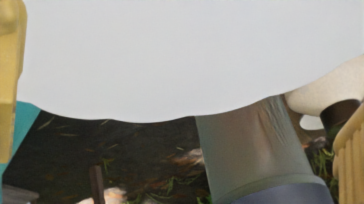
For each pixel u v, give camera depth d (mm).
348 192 153
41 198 3000
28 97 289
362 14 289
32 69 268
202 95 329
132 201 3365
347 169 160
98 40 259
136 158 2809
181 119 2531
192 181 3258
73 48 260
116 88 300
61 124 2327
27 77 273
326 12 280
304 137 751
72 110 311
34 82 278
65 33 249
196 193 3384
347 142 167
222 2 254
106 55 271
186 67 297
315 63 324
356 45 316
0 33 129
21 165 2590
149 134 2597
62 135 2416
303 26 287
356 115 165
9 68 123
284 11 271
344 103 351
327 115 356
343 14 285
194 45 280
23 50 147
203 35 274
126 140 2599
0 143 127
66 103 303
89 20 245
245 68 312
